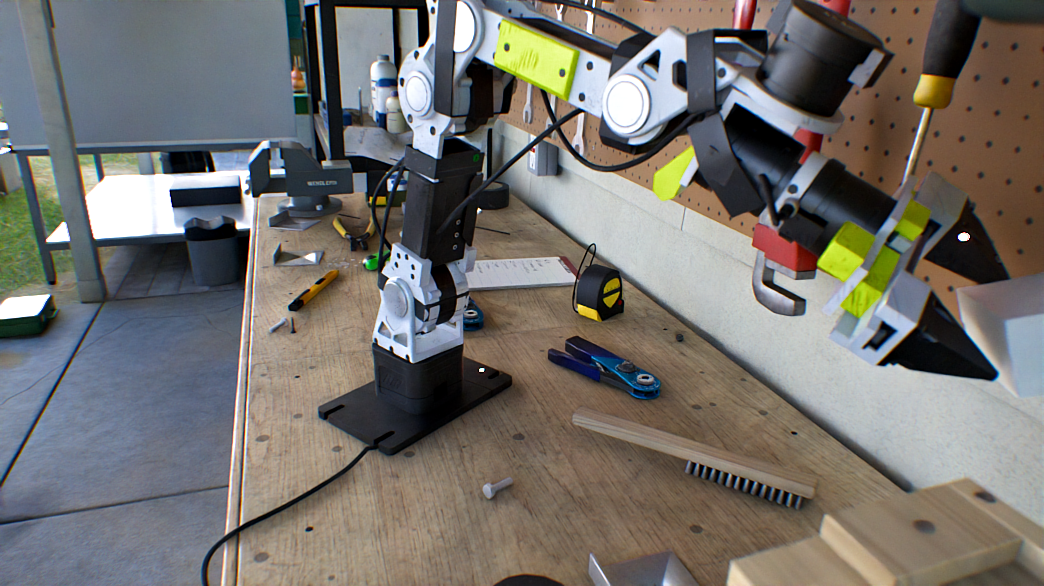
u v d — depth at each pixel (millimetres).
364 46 3390
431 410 801
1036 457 611
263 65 3509
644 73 477
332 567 583
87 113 3311
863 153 684
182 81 3406
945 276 610
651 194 1207
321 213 1591
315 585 563
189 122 3481
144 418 2402
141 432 2322
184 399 2529
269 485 681
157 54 3328
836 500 687
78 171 3159
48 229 4402
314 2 1920
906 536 281
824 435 797
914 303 388
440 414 794
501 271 1264
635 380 874
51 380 2622
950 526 287
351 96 3453
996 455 646
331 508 652
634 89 481
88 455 2192
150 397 2534
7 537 1838
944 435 697
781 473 676
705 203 954
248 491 671
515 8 622
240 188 4383
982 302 435
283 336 995
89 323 3109
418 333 797
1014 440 629
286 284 1186
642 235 1265
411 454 738
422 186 678
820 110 426
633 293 1199
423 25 2644
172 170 5095
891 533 282
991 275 469
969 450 671
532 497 678
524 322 1069
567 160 1548
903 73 630
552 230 1542
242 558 588
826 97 421
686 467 721
